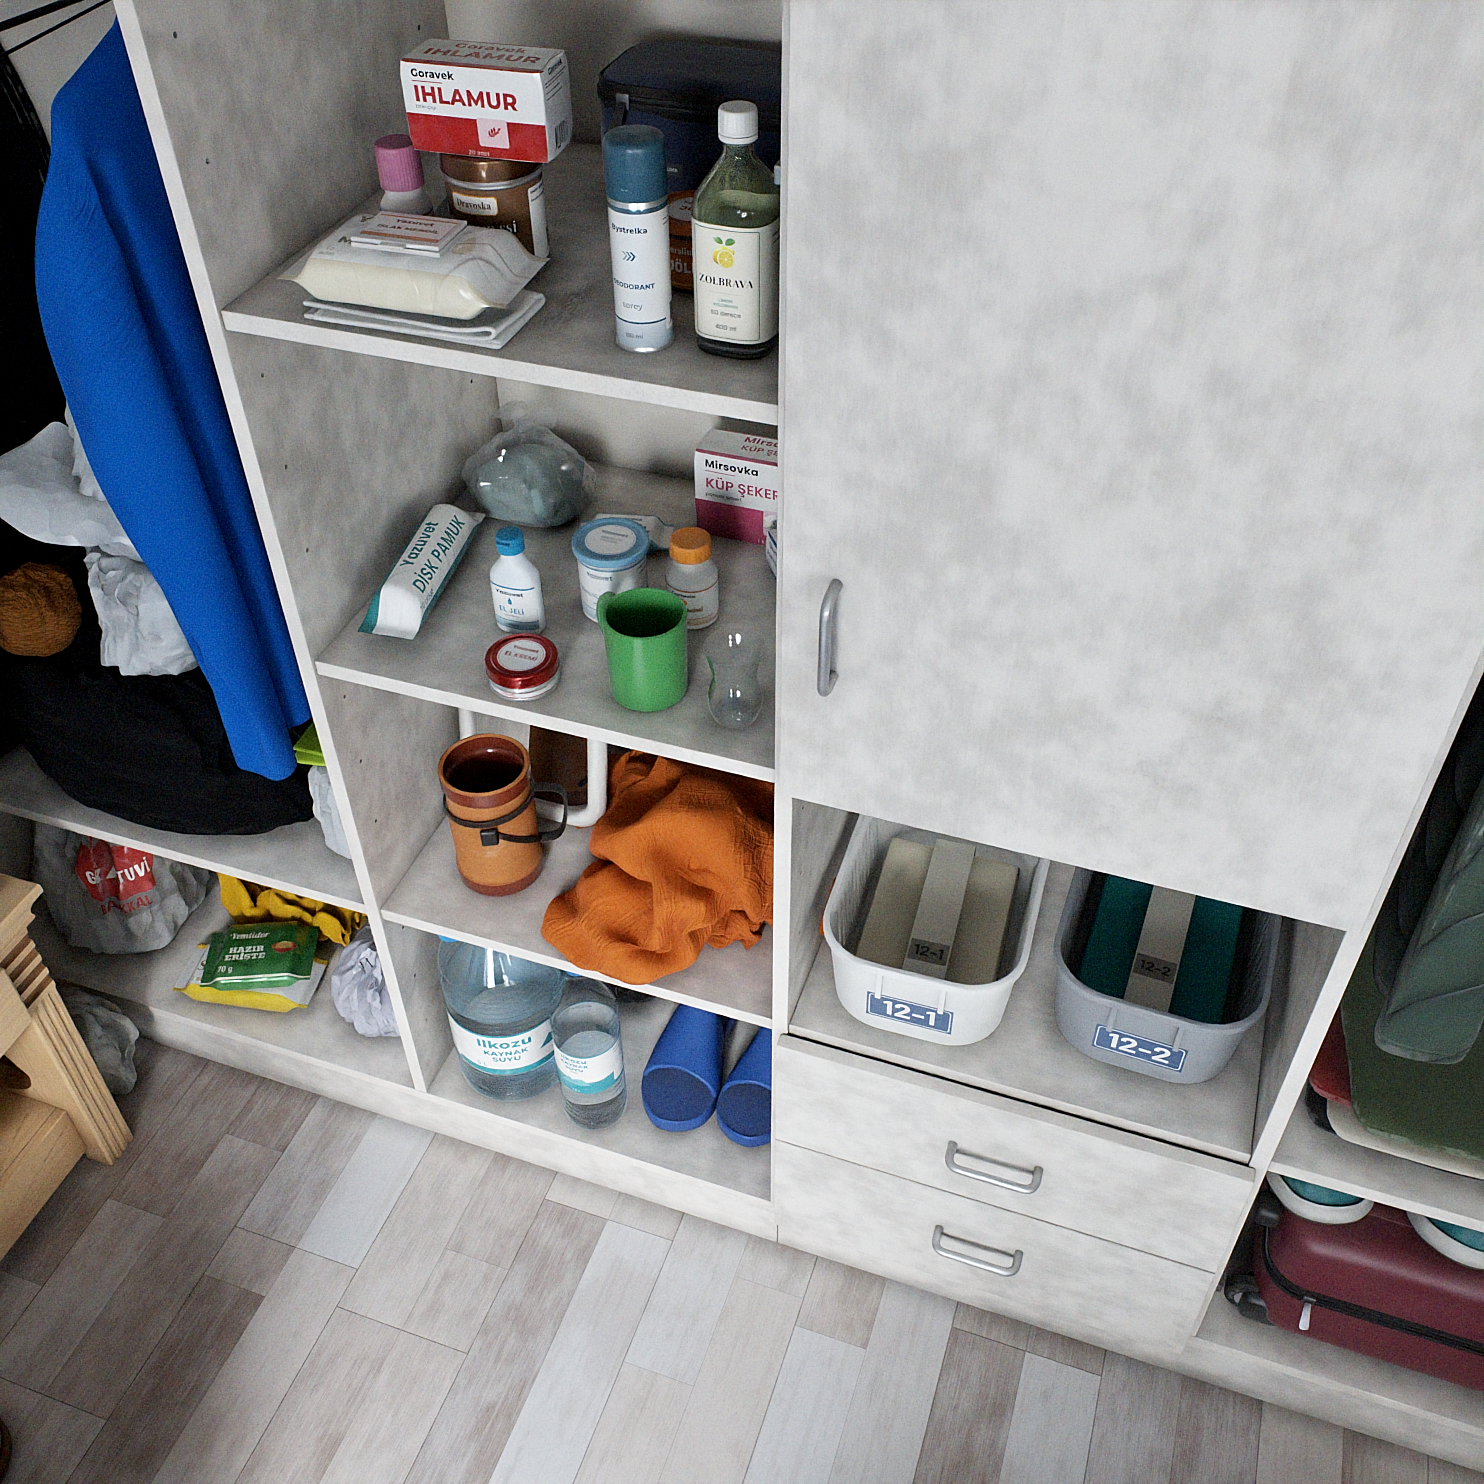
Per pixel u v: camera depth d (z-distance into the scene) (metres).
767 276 1.121
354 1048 2.077
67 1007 2.053
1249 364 0.948
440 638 1.528
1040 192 0.922
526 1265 1.943
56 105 1.195
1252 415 0.969
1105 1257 1.675
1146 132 0.878
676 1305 1.900
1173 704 1.142
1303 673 1.084
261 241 1.277
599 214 1.381
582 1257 1.950
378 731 1.666
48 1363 1.856
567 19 1.437
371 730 1.650
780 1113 1.712
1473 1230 1.557
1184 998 1.621
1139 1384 1.819
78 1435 1.790
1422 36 0.799
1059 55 0.867
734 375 1.151
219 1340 1.874
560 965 1.712
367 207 1.399
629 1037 2.085
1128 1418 1.789
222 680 1.585
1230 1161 1.641
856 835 1.675
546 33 1.453
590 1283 1.924
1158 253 0.922
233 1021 2.114
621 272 1.139
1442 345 0.900
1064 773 1.226
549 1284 1.923
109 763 1.789
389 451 1.555
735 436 1.614
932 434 1.060
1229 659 1.098
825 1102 1.665
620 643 1.382
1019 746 1.223
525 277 1.192
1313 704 1.099
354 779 1.637
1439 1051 1.252
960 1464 1.751
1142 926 1.705
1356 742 1.108
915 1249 1.807
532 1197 2.016
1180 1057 1.529
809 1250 1.946
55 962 2.199
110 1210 2.010
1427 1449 1.747
